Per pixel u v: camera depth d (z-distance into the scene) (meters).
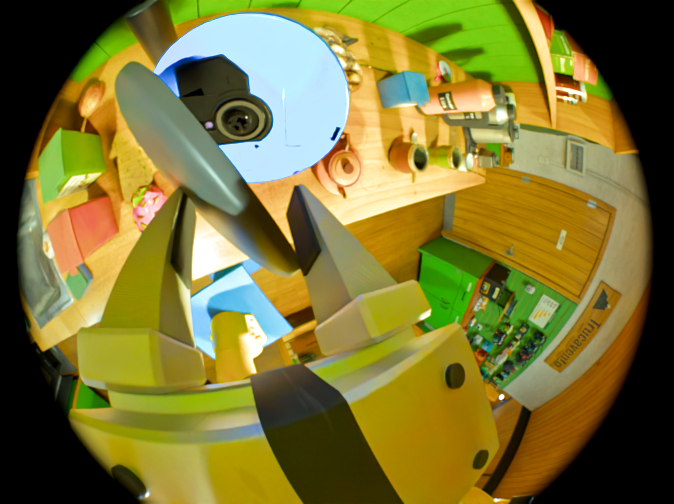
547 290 1.095
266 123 0.097
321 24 0.220
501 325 1.726
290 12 0.176
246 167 0.131
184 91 0.055
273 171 0.141
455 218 2.080
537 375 1.125
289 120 0.096
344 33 0.251
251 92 0.072
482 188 1.599
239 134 0.099
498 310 1.754
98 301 0.193
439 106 0.363
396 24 0.244
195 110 0.070
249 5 0.124
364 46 0.286
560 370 0.782
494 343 1.800
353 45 0.276
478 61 0.330
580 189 0.573
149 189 0.174
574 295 0.771
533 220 1.154
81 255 0.094
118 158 0.160
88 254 0.112
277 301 1.516
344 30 0.246
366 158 0.423
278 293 1.492
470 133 0.548
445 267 1.885
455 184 0.651
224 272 0.708
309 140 0.115
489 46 0.207
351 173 0.368
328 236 0.057
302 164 0.138
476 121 0.337
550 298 1.059
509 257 1.521
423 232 2.143
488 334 1.941
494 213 1.565
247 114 0.085
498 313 1.758
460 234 2.085
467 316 1.810
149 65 0.106
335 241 0.057
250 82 0.066
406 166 0.402
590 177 0.428
